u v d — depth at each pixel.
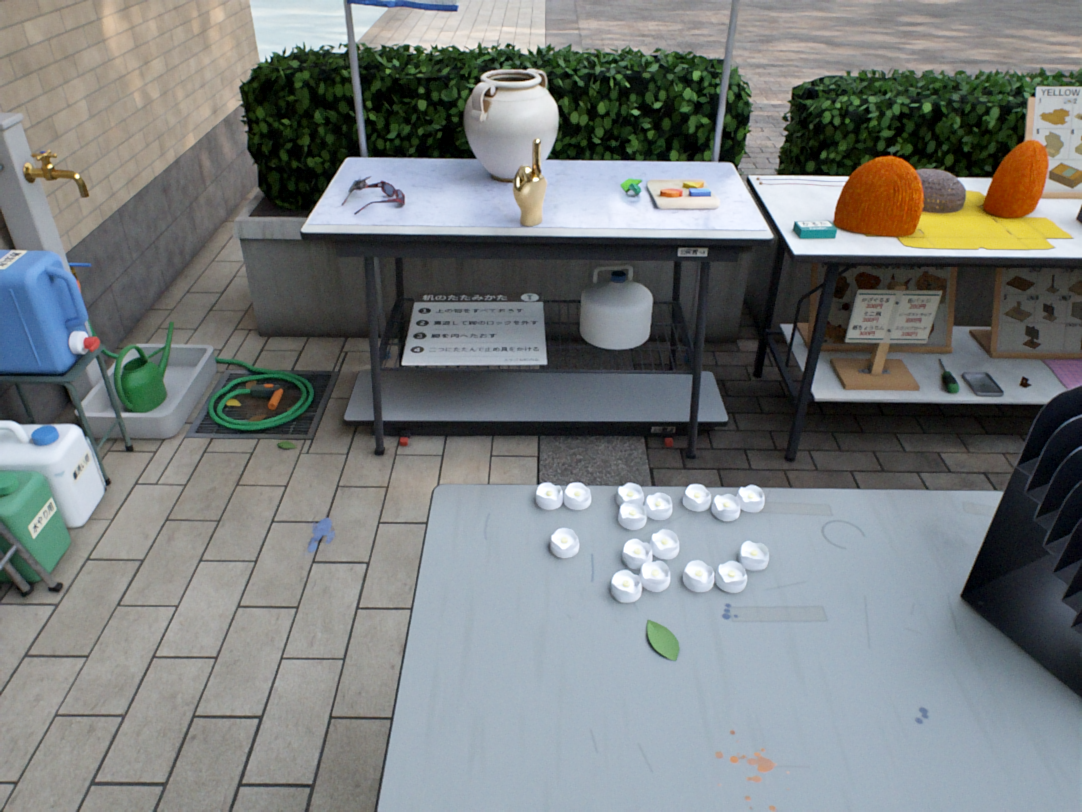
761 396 2.839
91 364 2.674
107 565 2.145
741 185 2.401
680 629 1.047
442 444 2.590
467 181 2.403
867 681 0.985
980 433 2.675
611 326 2.447
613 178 2.439
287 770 1.681
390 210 2.208
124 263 3.103
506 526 1.200
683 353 3.069
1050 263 2.118
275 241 2.920
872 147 2.780
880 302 2.382
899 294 2.368
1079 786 0.879
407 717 0.938
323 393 2.820
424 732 0.922
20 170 2.302
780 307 3.053
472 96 2.229
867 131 2.755
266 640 1.951
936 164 2.810
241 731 1.753
